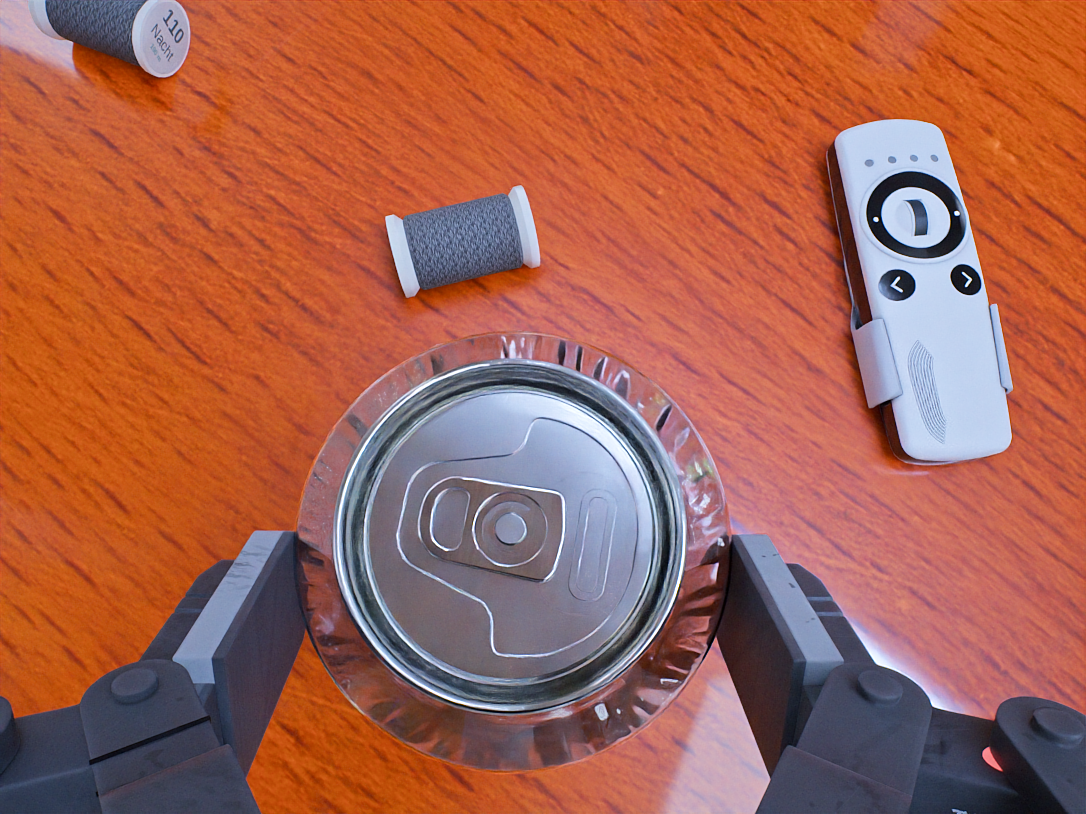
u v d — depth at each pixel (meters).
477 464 0.127
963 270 0.286
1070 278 0.309
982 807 0.090
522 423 0.128
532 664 0.118
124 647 0.274
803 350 0.302
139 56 0.315
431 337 0.304
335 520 0.120
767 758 0.114
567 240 0.315
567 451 0.127
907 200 0.295
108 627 0.276
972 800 0.091
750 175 0.322
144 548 0.284
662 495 0.125
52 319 0.308
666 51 0.339
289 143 0.328
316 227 0.317
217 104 0.333
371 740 0.266
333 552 0.119
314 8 0.346
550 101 0.333
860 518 0.285
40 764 0.090
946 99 0.331
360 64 0.338
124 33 0.313
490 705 0.113
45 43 0.342
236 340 0.305
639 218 0.318
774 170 0.323
